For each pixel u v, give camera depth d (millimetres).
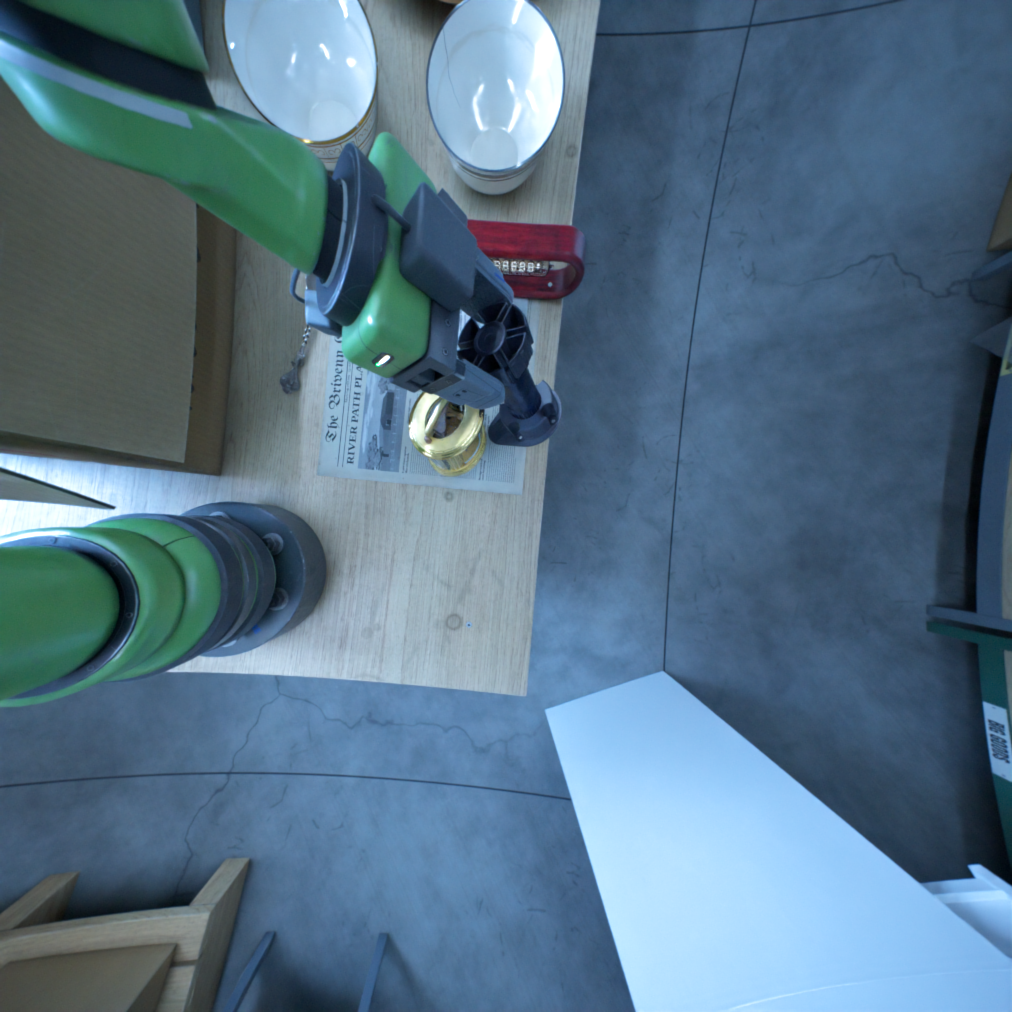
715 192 1295
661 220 1293
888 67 1302
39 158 256
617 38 1315
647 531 1250
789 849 653
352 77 405
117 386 277
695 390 1269
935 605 1236
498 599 401
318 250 152
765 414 1264
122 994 1012
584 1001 1197
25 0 101
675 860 675
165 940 1087
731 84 1306
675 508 1253
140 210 291
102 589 223
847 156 1294
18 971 1070
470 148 413
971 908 603
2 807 1231
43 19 107
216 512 358
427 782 1221
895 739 1221
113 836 1224
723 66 1309
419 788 1220
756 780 771
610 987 1198
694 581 1242
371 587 403
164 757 1231
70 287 261
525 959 1201
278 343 415
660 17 1316
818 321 1275
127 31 110
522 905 1206
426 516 406
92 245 270
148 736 1234
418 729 1228
